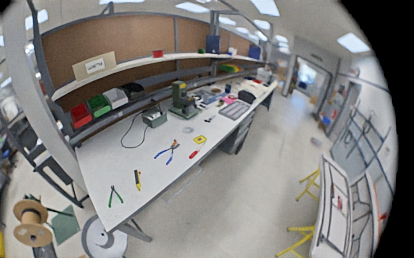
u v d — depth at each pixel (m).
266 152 1.896
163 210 1.358
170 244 1.088
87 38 0.488
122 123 0.984
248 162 1.774
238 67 1.546
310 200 1.146
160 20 0.722
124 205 0.516
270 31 2.347
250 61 2.329
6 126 0.335
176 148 0.754
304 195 1.232
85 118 0.576
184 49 1.085
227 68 1.405
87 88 0.713
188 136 0.827
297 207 1.143
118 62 0.722
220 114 1.015
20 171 1.697
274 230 1.031
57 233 0.993
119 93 0.757
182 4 2.151
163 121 0.923
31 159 0.621
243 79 2.041
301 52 2.338
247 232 1.091
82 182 0.977
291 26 1.483
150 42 0.822
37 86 0.409
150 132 0.874
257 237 1.027
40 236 0.531
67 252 0.861
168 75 1.025
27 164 1.877
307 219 0.974
